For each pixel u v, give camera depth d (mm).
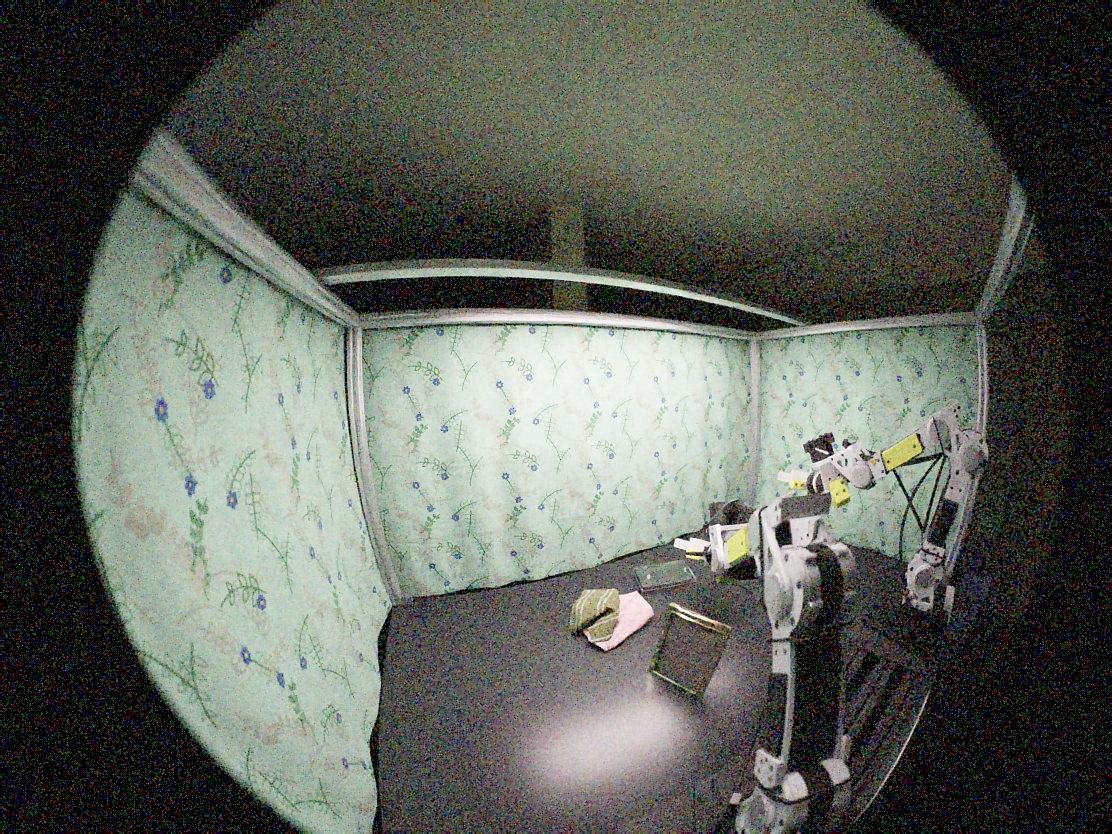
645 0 135
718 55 216
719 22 146
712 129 413
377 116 310
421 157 476
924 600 207
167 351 78
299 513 291
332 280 339
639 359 853
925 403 440
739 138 420
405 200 631
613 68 288
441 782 165
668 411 897
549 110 397
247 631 112
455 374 668
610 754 245
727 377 1005
